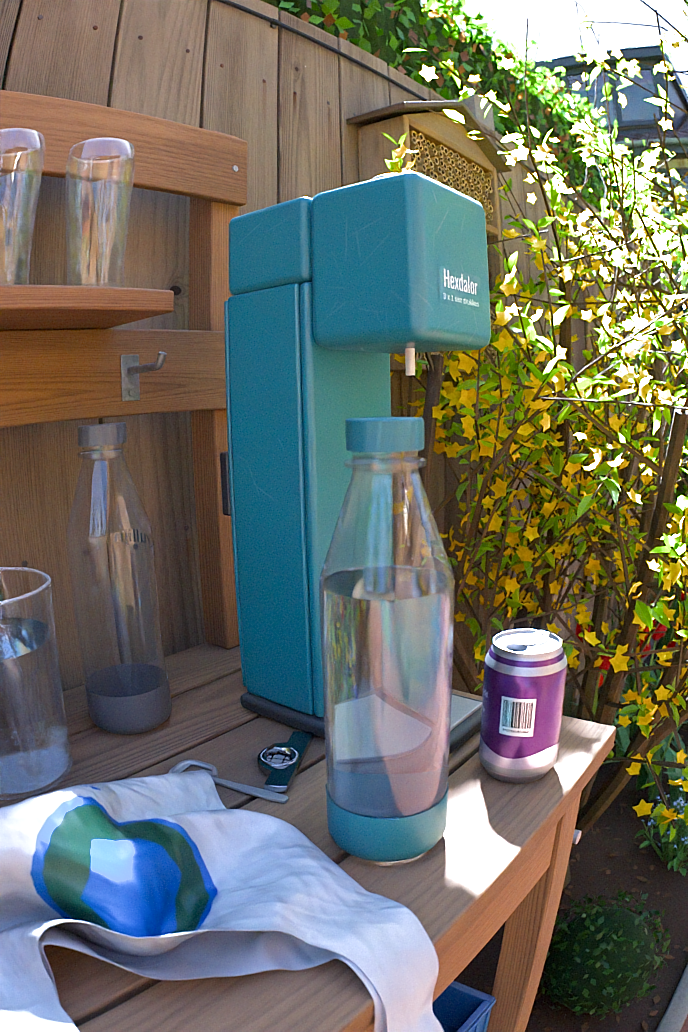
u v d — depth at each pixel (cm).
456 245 48.9
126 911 30.8
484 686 50.7
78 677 73.2
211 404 73.8
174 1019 26.4
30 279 62.9
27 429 65.5
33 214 61.5
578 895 135.4
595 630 145.9
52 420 58.6
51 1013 24.5
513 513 146.0
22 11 52.2
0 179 57.2
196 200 73.1
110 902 30.4
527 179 85.2
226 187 71.0
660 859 143.0
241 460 59.9
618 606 237.7
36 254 62.9
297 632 58.9
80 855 30.6
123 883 31.4
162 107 71.5
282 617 59.8
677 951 108.7
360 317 49.1
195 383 71.7
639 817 164.3
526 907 59.1
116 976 29.1
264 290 55.1
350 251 48.6
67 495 70.4
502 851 41.3
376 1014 28.4
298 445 55.3
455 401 91.8
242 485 60.3
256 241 54.6
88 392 61.3
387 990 29.2
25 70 55.4
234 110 80.7
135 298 52.3
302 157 92.4
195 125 76.2
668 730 124.7
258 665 63.0
